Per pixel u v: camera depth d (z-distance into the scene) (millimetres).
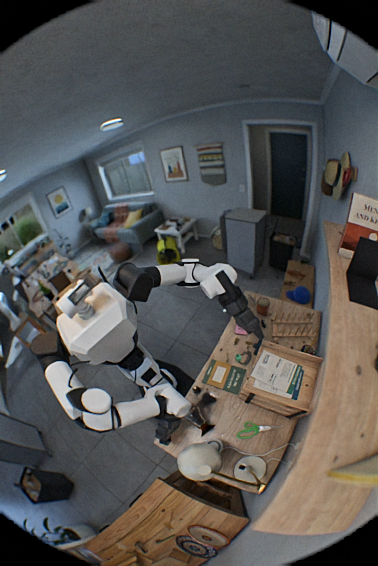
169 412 479
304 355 659
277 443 555
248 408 732
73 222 4168
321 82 521
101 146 3109
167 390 522
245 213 2107
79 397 334
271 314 1131
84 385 1619
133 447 1107
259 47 308
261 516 83
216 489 550
